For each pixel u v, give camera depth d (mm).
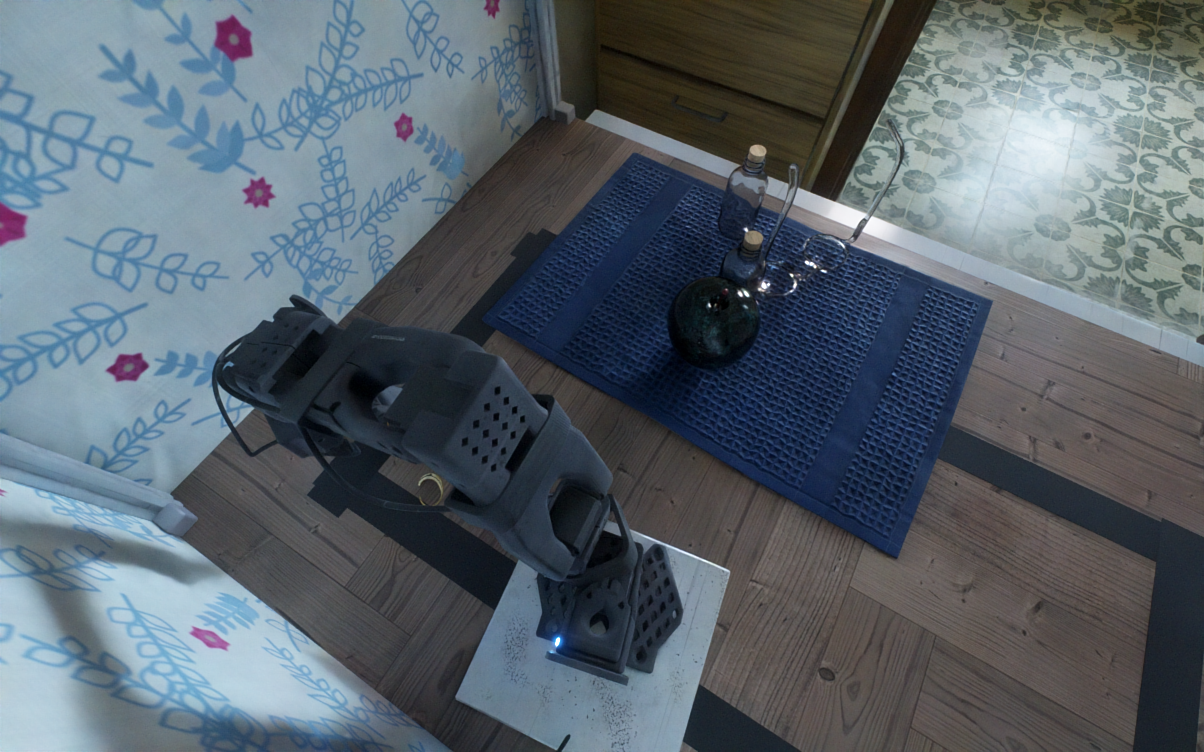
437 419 208
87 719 178
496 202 603
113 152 309
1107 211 1623
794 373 498
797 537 431
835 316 527
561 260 561
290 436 353
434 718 375
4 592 215
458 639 398
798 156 1172
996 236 1578
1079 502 444
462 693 373
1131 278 1505
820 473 453
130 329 362
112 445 388
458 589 414
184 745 197
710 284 444
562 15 1127
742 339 431
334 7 382
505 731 371
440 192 572
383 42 429
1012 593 411
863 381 494
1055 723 372
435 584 416
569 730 363
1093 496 446
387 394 403
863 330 520
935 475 455
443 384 226
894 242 578
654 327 522
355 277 521
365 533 434
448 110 527
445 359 237
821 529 434
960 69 1947
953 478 454
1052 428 474
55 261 309
